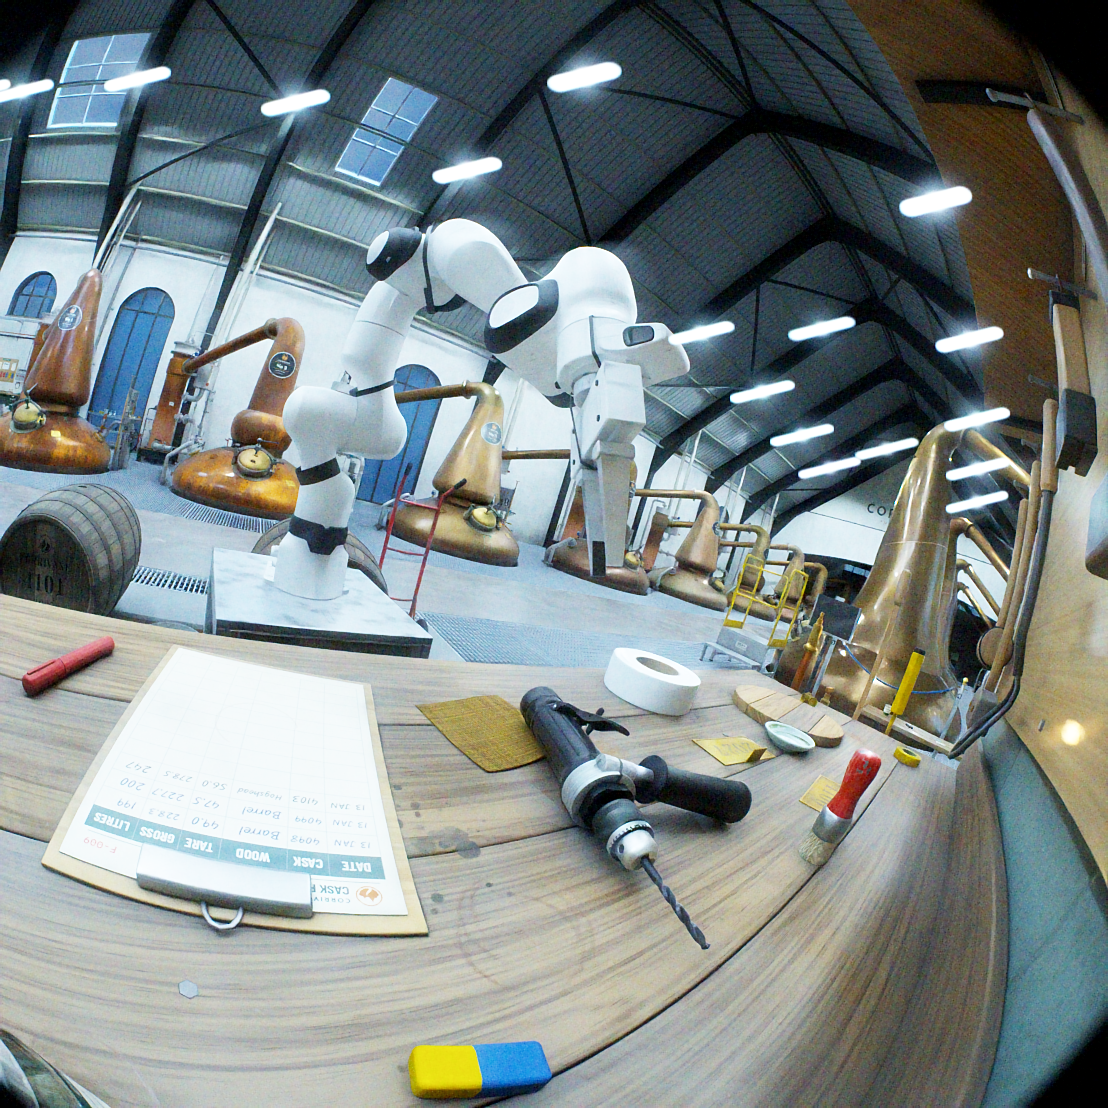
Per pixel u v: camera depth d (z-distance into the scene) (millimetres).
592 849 323
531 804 367
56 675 233
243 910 162
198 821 205
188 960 119
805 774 556
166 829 185
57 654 266
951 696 4122
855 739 775
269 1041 100
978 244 274
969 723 431
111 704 260
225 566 804
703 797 365
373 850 250
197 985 109
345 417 766
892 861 339
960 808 424
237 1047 88
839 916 256
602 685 736
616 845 293
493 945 207
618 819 302
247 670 406
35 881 92
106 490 1539
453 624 3975
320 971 152
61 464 3968
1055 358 319
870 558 19789
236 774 263
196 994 103
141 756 226
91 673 276
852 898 280
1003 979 63
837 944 222
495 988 176
